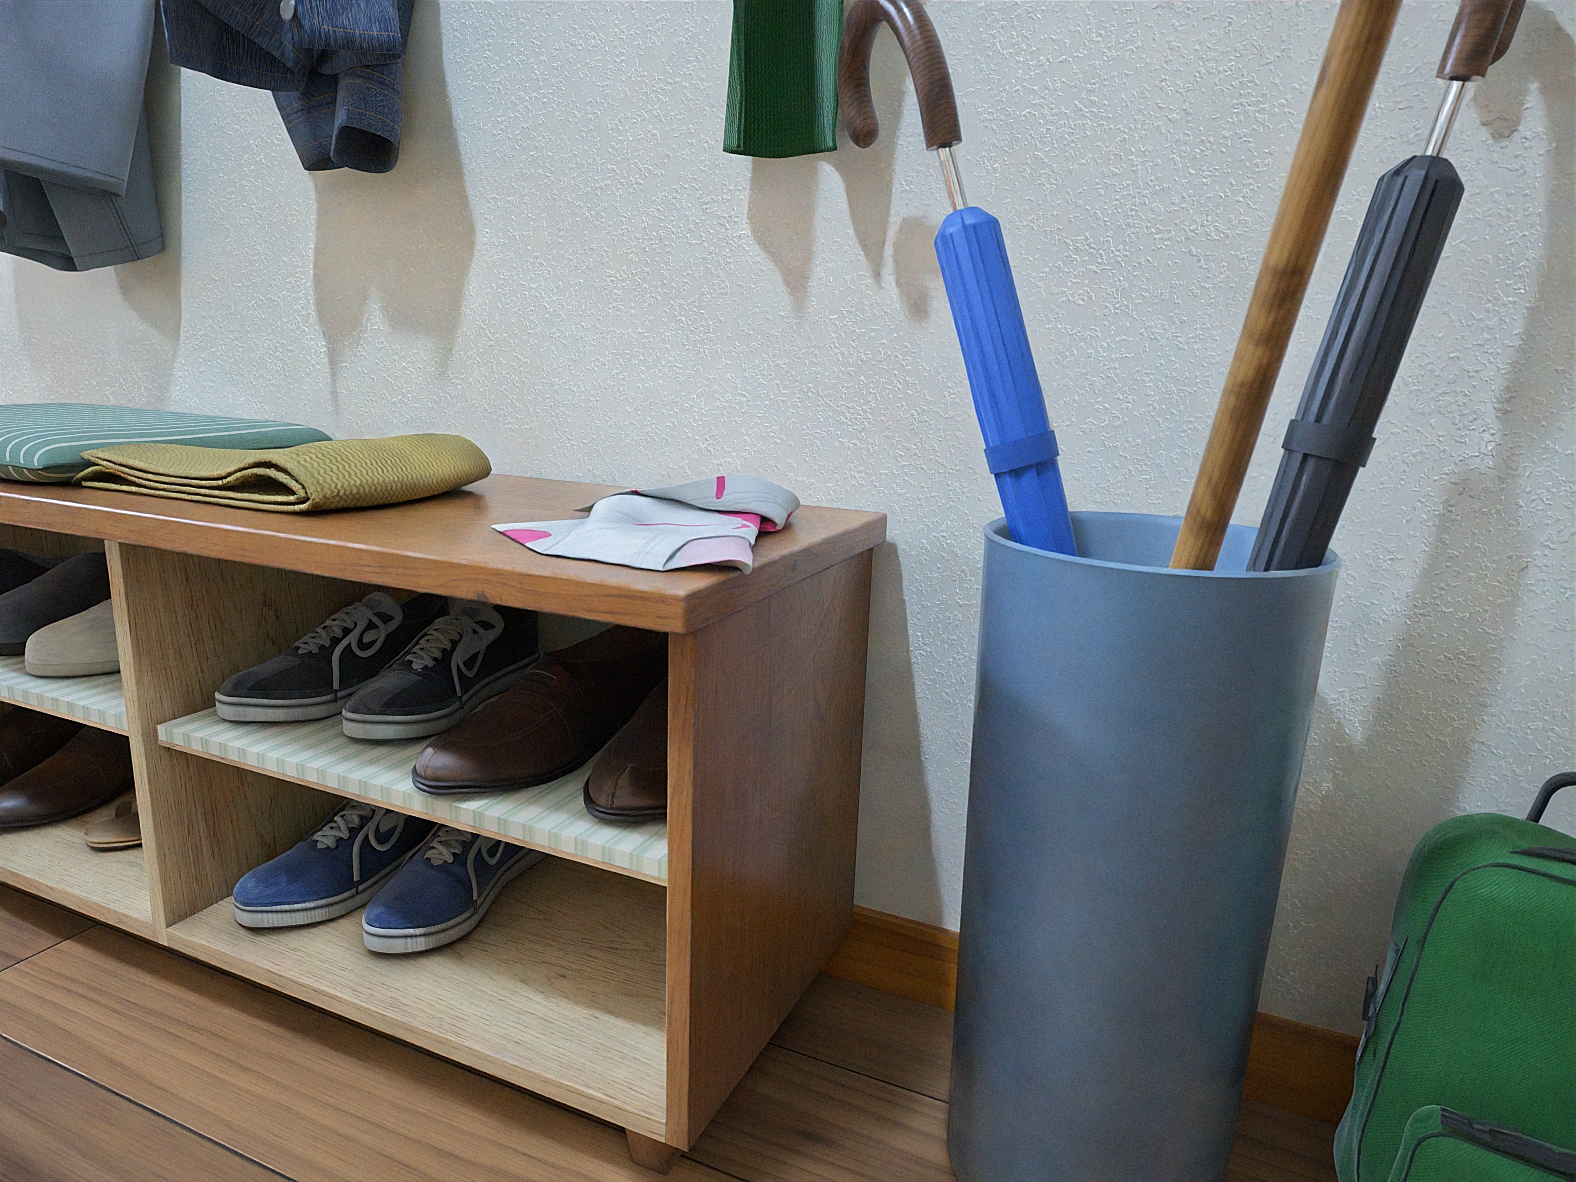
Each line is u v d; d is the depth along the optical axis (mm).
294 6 825
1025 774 631
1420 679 740
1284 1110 832
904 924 947
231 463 869
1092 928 620
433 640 908
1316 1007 818
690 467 957
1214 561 560
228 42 948
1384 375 586
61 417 1004
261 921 880
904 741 922
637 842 686
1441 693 736
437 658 888
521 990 826
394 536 690
